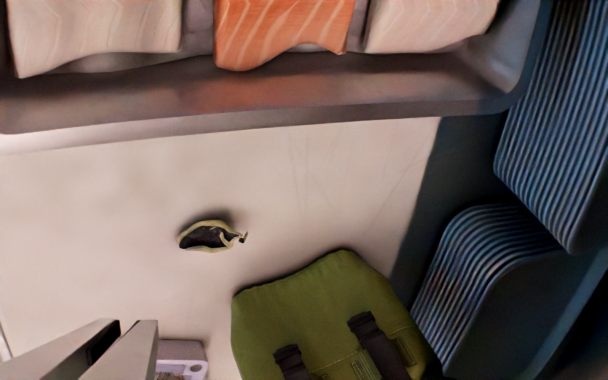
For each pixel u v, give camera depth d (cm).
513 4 31.4
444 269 48.3
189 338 46.5
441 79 32.9
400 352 37.1
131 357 15.4
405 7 28.8
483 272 43.1
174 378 49.1
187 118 26.8
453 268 46.6
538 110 38.9
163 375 45.9
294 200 41.3
